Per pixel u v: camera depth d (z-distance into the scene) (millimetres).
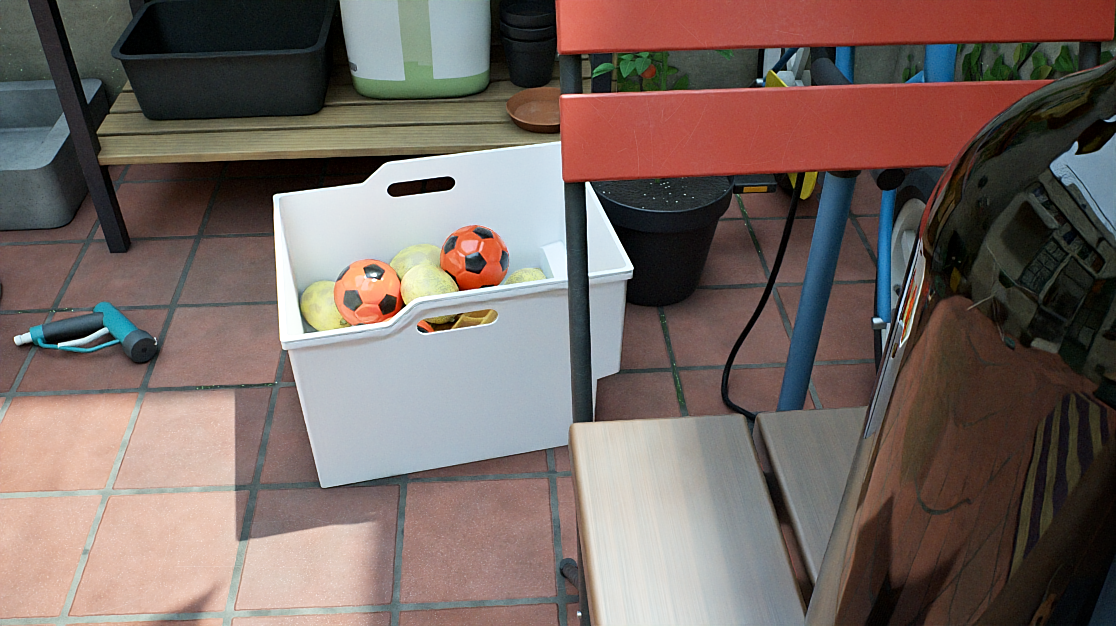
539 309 1206
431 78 1733
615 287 1214
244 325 1574
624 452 399
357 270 1362
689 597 346
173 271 1683
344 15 1673
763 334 1569
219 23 1817
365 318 1364
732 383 1481
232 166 1953
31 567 1207
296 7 1811
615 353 1287
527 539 1254
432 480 1328
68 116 1550
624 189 1545
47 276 1669
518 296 1184
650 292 1595
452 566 1220
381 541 1248
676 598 346
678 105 698
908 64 2018
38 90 1936
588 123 695
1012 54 1603
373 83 1738
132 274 1676
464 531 1262
